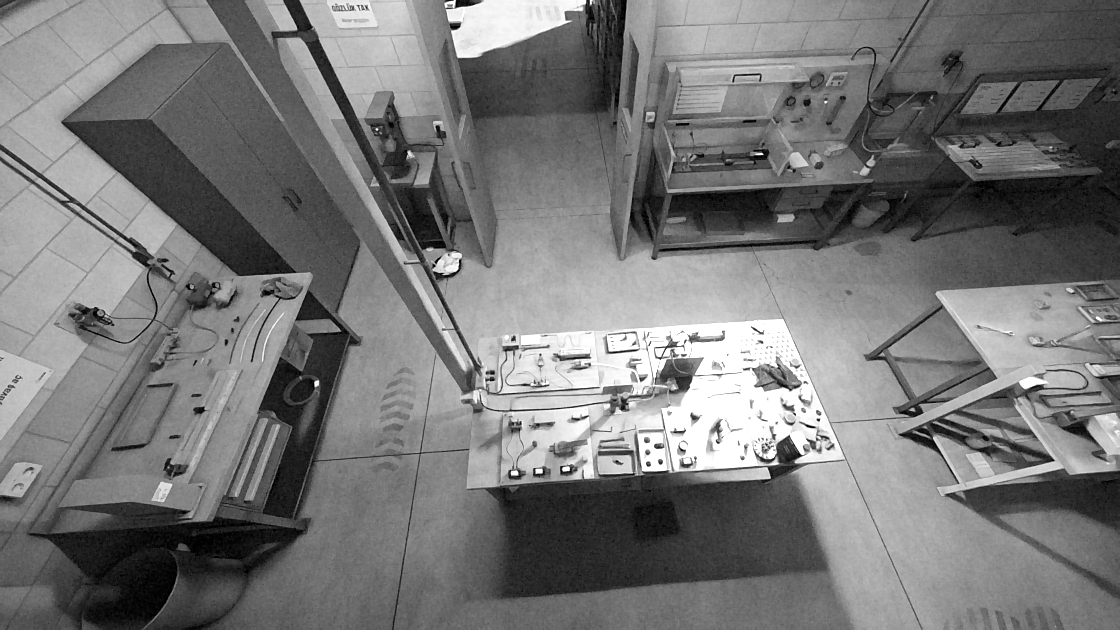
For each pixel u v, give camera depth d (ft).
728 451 6.707
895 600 7.898
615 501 8.940
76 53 6.891
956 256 13.168
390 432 9.857
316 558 8.336
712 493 9.029
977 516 8.750
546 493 8.527
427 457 9.507
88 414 6.732
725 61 10.217
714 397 7.314
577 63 21.248
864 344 11.255
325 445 9.680
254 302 8.601
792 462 6.649
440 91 8.311
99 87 7.203
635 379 7.527
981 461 8.713
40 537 6.049
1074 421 6.750
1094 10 9.993
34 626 5.931
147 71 7.617
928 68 10.885
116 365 7.188
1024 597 7.925
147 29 8.129
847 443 9.665
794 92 10.576
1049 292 8.683
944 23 9.976
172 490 5.958
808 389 7.238
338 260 11.956
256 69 2.338
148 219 7.902
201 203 8.118
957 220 14.158
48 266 6.333
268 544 8.487
